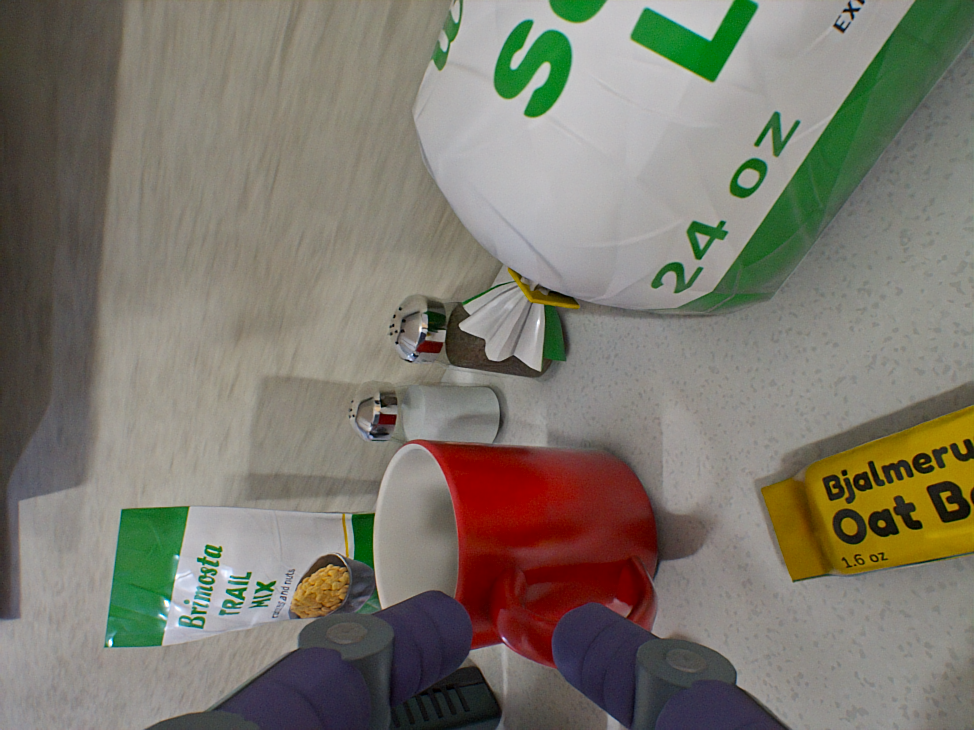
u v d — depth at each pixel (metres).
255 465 0.436
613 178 0.146
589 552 0.225
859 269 0.191
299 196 0.305
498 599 0.195
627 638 0.129
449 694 0.326
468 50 0.163
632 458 0.267
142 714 0.665
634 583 0.226
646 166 0.145
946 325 0.169
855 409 0.188
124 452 0.386
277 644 0.651
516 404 0.349
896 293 0.181
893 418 0.178
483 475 0.217
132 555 0.340
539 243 0.160
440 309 0.284
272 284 0.335
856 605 0.181
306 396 0.404
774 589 0.204
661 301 0.182
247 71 0.257
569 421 0.307
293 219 0.312
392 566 0.258
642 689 0.116
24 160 0.252
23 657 0.511
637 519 0.242
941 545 0.148
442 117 0.172
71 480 0.388
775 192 0.162
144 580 0.356
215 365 0.361
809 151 0.157
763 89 0.139
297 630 0.643
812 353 0.201
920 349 0.174
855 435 0.187
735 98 0.138
